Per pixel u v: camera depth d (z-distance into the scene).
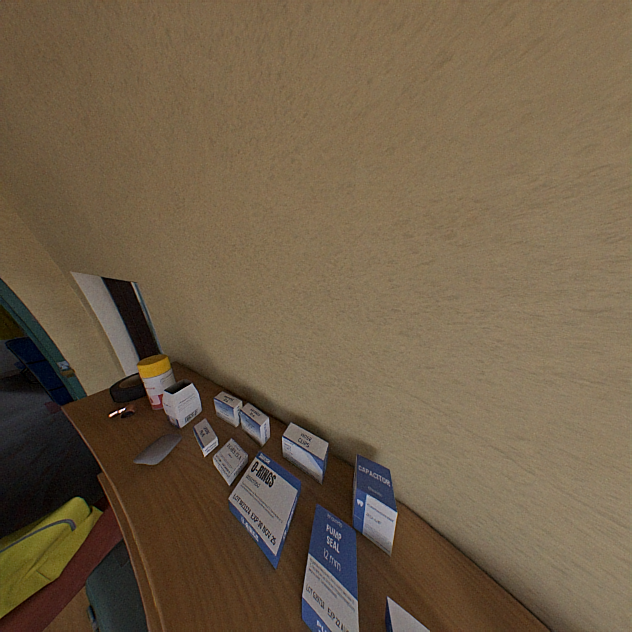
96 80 0.429
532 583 0.272
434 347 0.234
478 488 0.265
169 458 0.404
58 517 1.339
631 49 0.148
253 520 0.293
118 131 0.453
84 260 0.935
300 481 0.334
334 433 0.387
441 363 0.236
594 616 0.252
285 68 0.237
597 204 0.159
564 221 0.166
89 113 0.482
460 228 0.190
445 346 0.227
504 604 0.280
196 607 0.261
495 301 0.194
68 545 1.381
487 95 0.169
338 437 0.384
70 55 0.442
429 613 0.264
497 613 0.274
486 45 0.166
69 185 0.691
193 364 0.701
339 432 0.377
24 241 1.127
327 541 0.270
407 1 0.182
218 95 0.294
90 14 0.378
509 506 0.253
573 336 0.181
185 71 0.313
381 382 0.289
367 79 0.201
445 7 0.173
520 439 0.223
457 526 0.299
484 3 0.165
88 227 0.759
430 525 0.324
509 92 0.164
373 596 0.265
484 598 0.280
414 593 0.271
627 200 0.156
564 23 0.154
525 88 0.162
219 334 0.526
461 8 0.170
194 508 0.330
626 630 0.243
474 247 0.189
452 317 0.215
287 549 0.288
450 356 0.228
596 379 0.185
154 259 0.589
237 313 0.446
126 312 1.312
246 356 0.484
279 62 0.239
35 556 1.252
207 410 0.519
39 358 2.367
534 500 0.238
